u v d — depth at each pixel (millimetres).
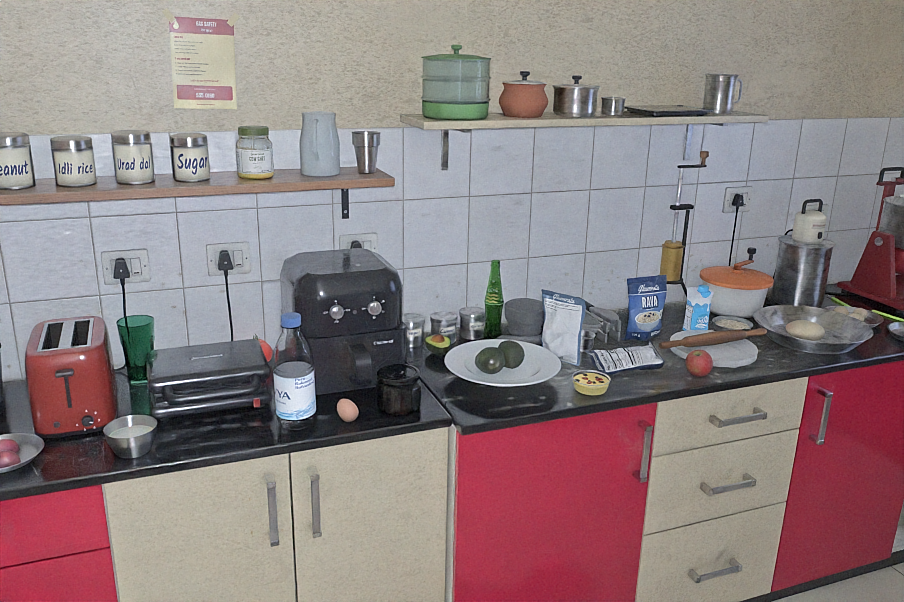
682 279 2438
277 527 1728
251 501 1728
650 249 2569
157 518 1659
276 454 1691
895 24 2666
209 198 2011
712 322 2484
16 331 1938
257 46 1948
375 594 1928
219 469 1677
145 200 1956
